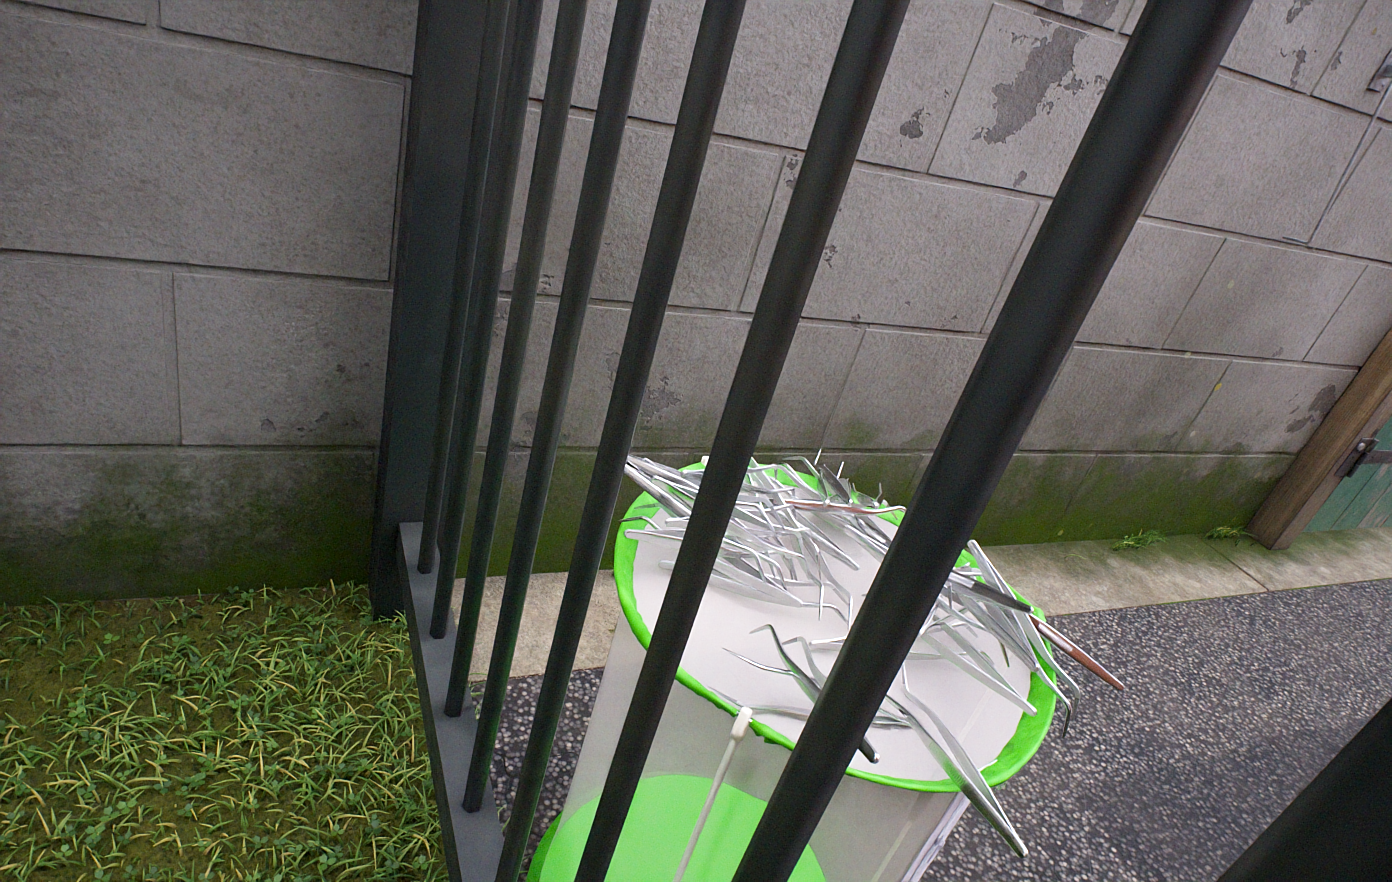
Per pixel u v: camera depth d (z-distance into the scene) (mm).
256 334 932
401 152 885
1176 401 1641
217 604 1085
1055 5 1065
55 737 879
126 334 884
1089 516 1755
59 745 873
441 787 767
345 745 954
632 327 403
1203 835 1154
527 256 582
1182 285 1455
